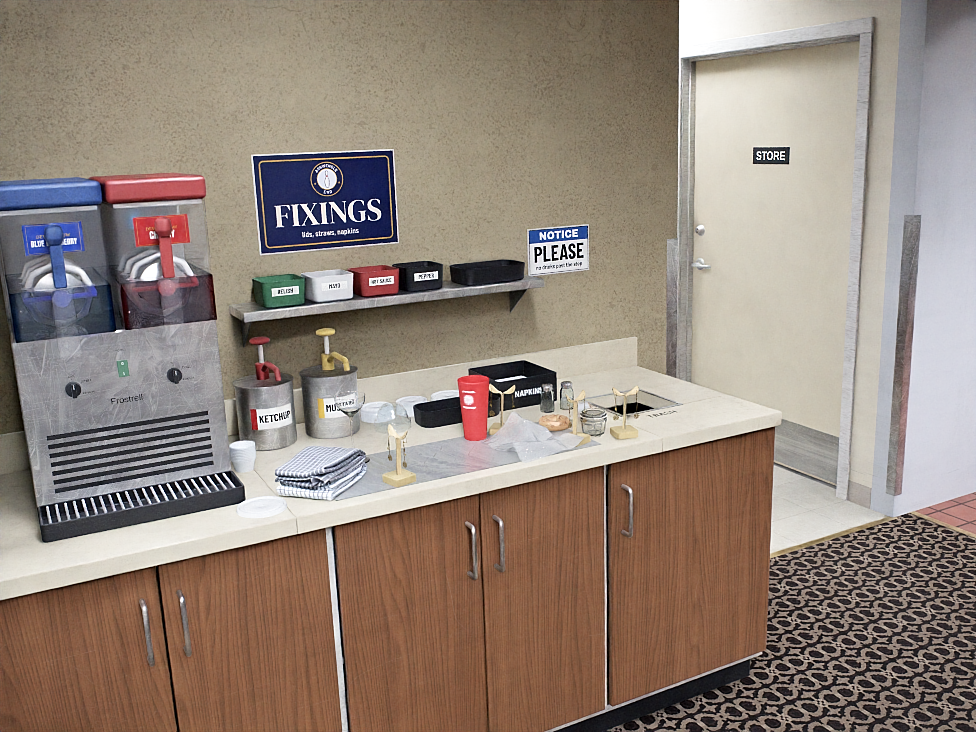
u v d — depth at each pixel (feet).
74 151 7.544
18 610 5.906
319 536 6.789
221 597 6.526
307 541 6.752
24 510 6.899
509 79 9.232
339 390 8.252
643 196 10.251
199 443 7.086
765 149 14.846
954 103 12.318
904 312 12.689
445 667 7.526
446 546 7.313
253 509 6.706
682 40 15.852
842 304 13.928
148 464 6.934
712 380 16.772
